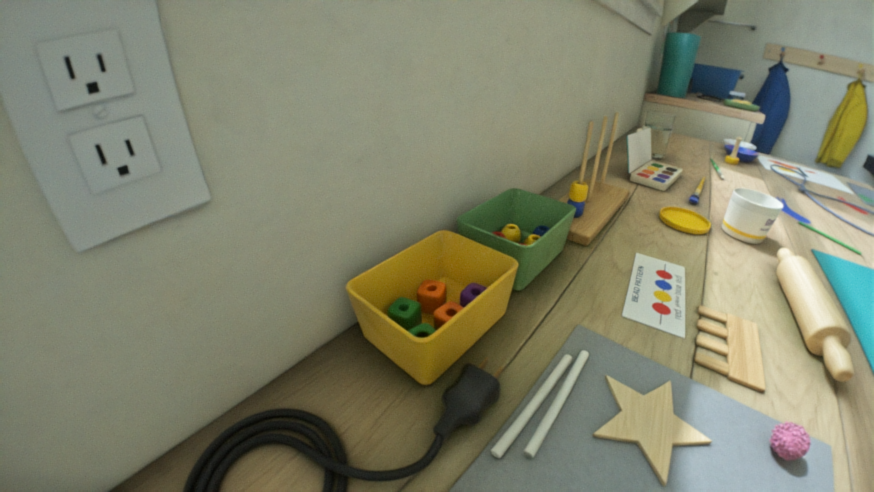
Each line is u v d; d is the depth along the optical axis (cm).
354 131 22.4
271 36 15.7
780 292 30.5
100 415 14.0
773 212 36.3
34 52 8.0
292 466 17.9
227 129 15.8
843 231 42.9
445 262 32.8
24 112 8.4
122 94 11.1
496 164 39.8
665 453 17.3
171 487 15.7
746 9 137.3
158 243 14.8
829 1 108.1
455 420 19.3
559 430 19.8
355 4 18.7
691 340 25.9
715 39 155.0
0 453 9.6
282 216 20.3
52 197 10.1
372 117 23.2
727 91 123.6
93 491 14.0
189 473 16.7
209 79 14.2
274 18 15.4
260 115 17.0
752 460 16.2
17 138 8.6
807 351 23.2
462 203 36.8
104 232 12.3
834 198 55.3
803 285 26.4
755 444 17.1
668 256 37.4
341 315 27.7
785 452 15.1
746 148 79.6
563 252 38.6
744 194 42.2
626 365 23.9
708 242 40.3
